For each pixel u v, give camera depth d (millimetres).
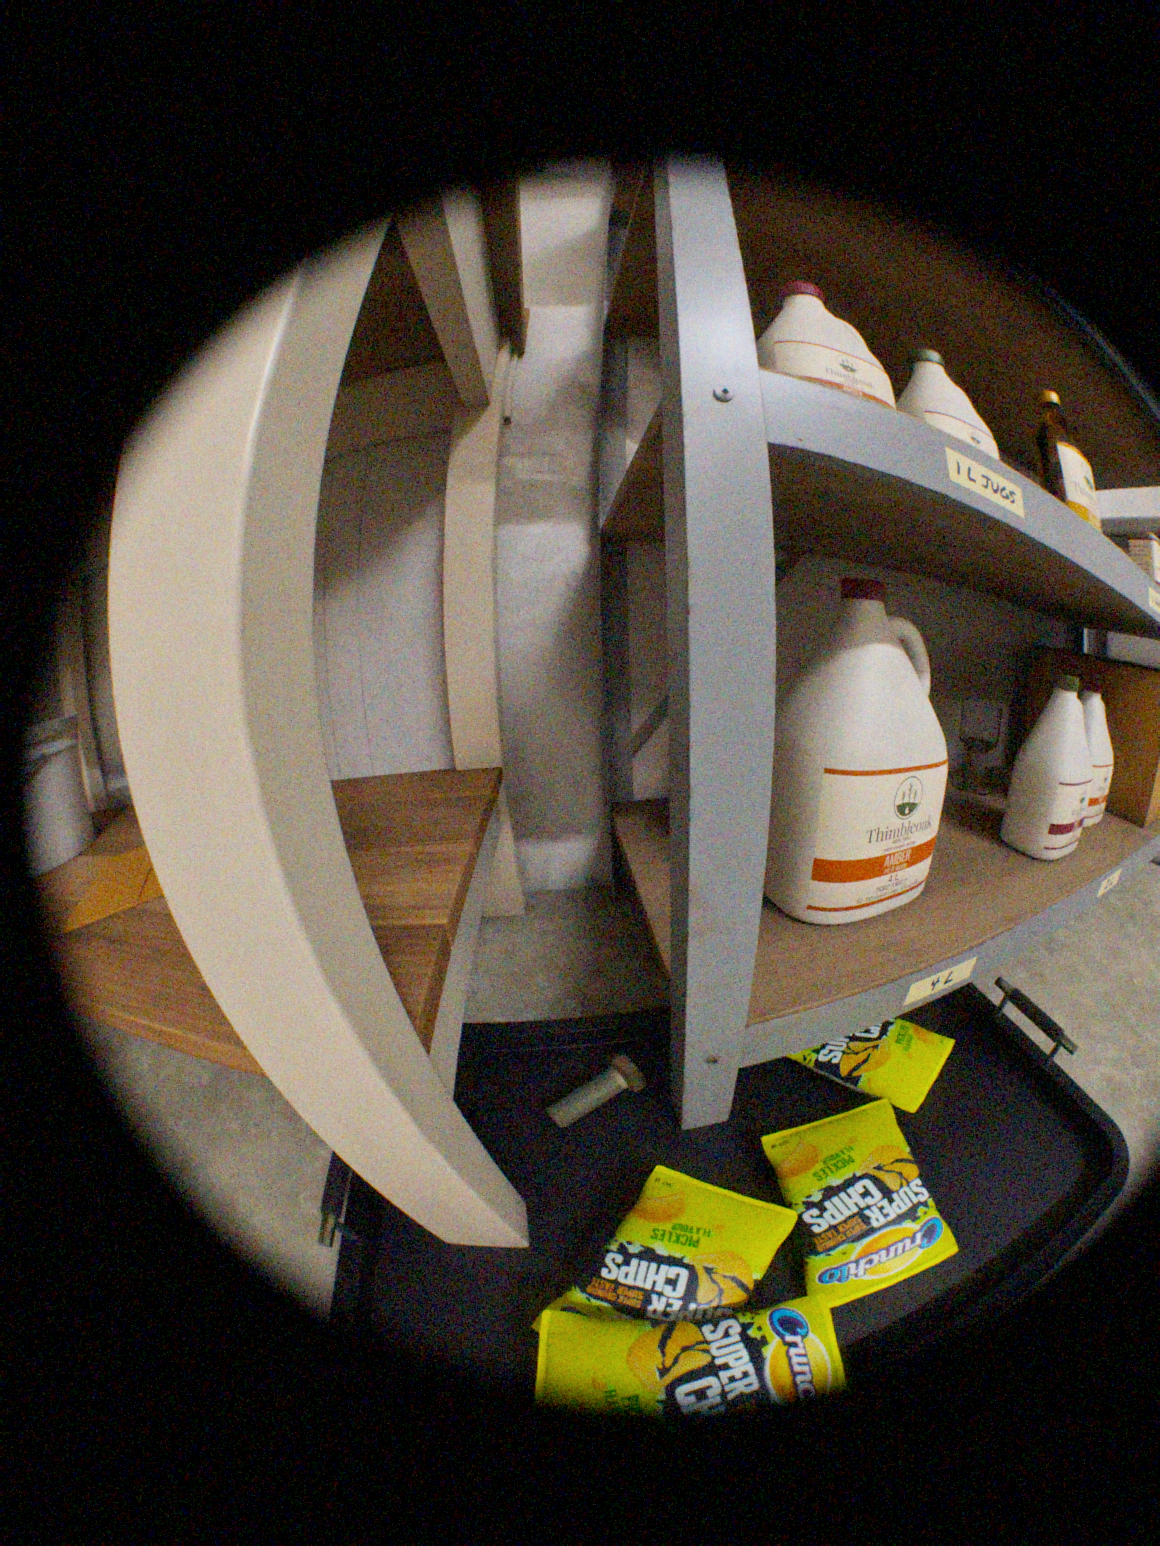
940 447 179
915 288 232
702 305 132
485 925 604
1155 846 435
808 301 191
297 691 99
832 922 360
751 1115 309
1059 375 266
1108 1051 248
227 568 61
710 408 155
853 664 332
